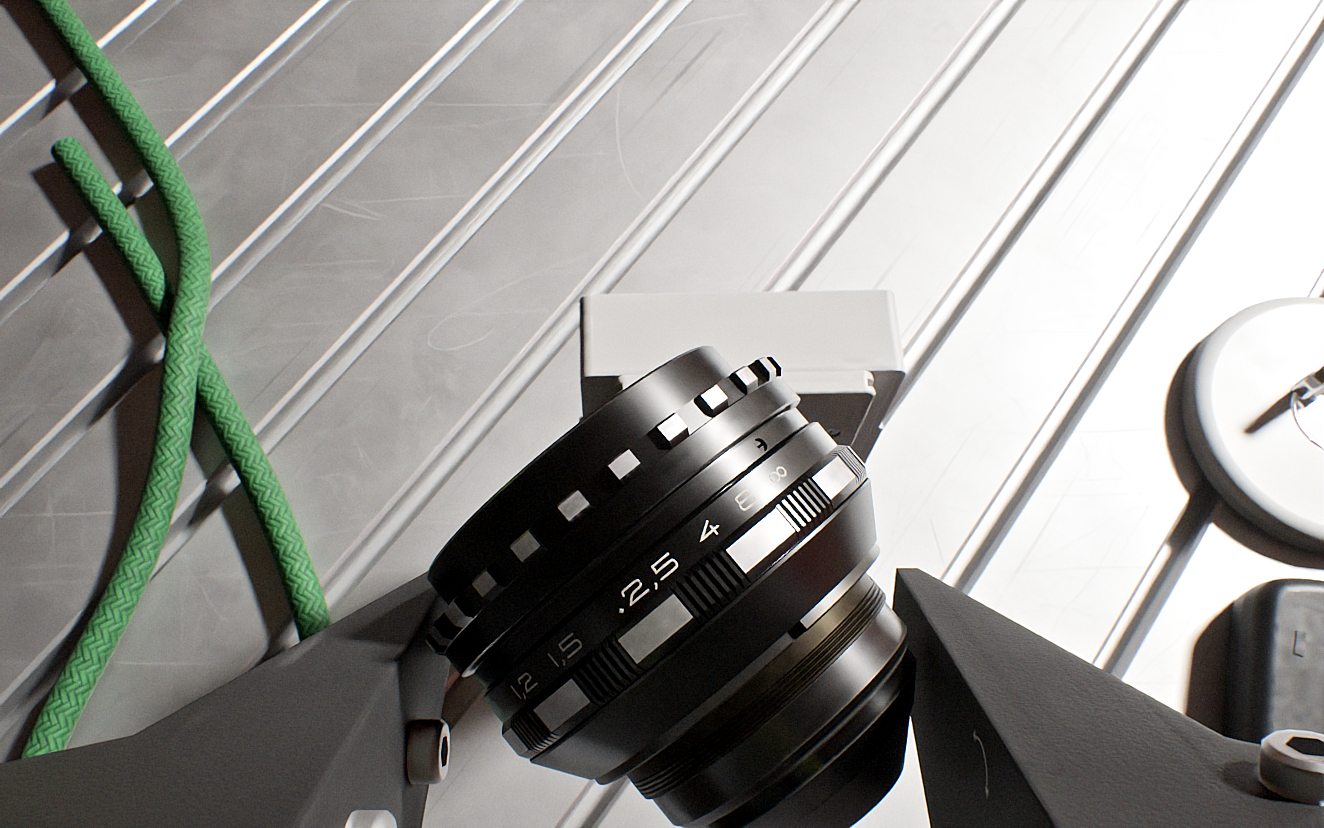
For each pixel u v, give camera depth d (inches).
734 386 4.09
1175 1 19.99
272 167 17.62
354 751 3.46
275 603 15.10
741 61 18.64
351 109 18.07
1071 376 16.69
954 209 17.70
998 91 18.57
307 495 15.67
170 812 3.01
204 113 18.02
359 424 16.08
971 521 15.81
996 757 3.45
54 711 14.06
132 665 14.75
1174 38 19.08
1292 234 17.71
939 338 17.39
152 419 16.02
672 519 3.81
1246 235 17.68
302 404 16.68
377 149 17.80
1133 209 17.80
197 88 18.13
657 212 17.92
